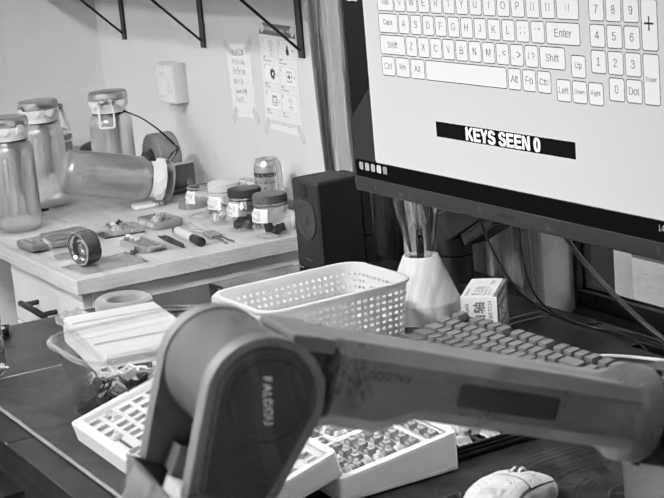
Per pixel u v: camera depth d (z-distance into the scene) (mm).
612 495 1547
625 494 1355
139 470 799
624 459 886
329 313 1995
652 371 888
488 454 1684
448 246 2336
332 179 2529
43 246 2892
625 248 1736
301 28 2983
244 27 3196
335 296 2164
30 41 3805
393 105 2102
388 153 2136
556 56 1782
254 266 2830
